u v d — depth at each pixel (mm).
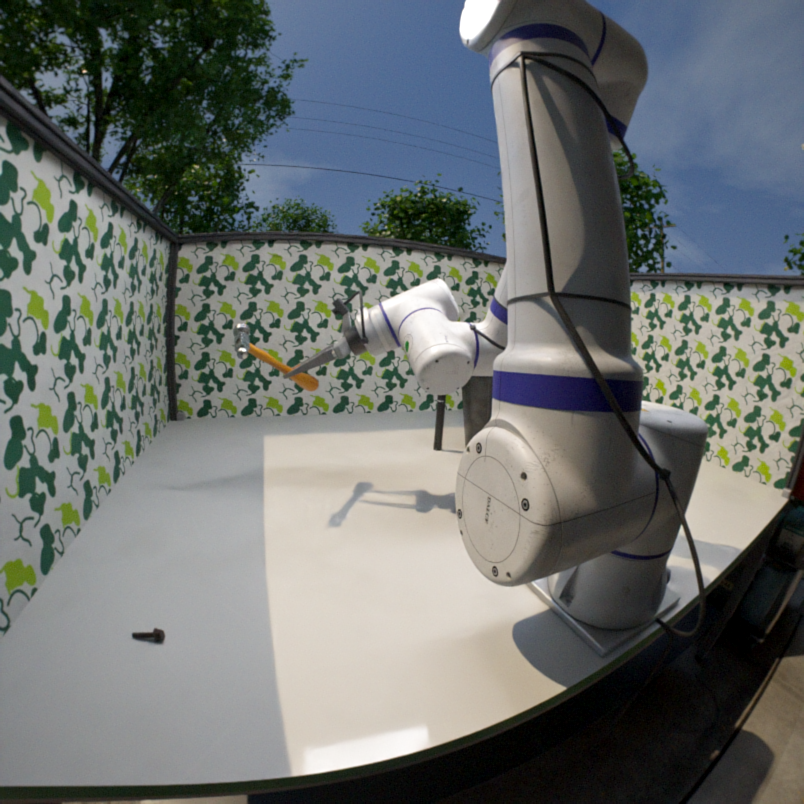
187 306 1190
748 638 815
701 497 749
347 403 1489
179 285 1158
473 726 265
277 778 195
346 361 1447
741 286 832
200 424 1229
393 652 376
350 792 462
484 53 293
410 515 725
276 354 1351
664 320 1204
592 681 325
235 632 373
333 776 216
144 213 718
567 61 226
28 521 335
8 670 197
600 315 267
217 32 3141
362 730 261
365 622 427
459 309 1547
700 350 1048
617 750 626
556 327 282
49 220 356
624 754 607
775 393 750
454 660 362
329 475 896
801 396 660
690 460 321
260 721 253
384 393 1529
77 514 488
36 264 348
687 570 471
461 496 380
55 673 220
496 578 309
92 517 542
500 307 611
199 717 238
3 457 297
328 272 1338
